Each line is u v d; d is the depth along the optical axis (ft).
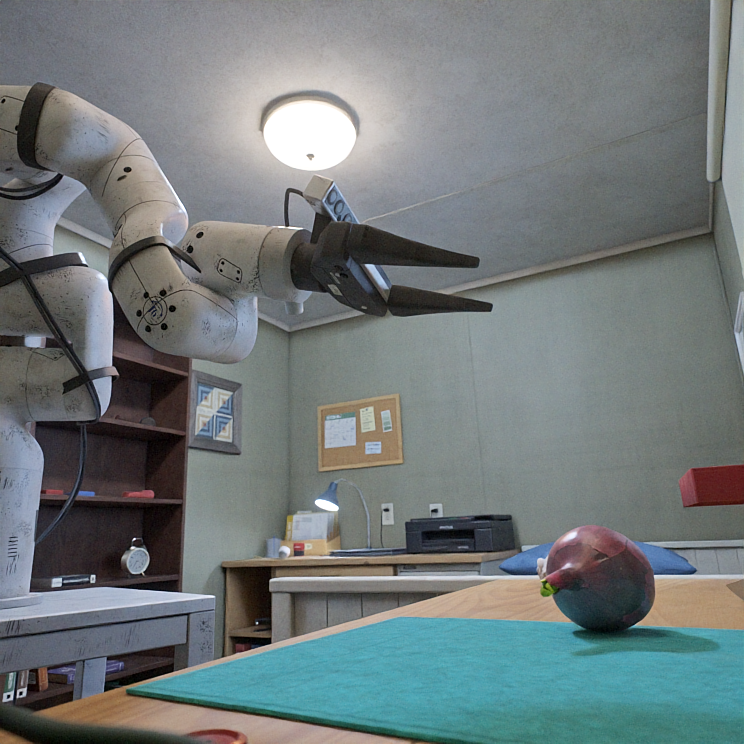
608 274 9.827
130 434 8.310
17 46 5.477
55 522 2.753
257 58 5.710
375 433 11.230
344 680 1.005
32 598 2.240
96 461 8.105
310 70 5.881
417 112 6.526
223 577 9.907
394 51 5.695
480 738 0.697
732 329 8.743
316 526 10.871
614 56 5.878
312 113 6.168
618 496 9.016
